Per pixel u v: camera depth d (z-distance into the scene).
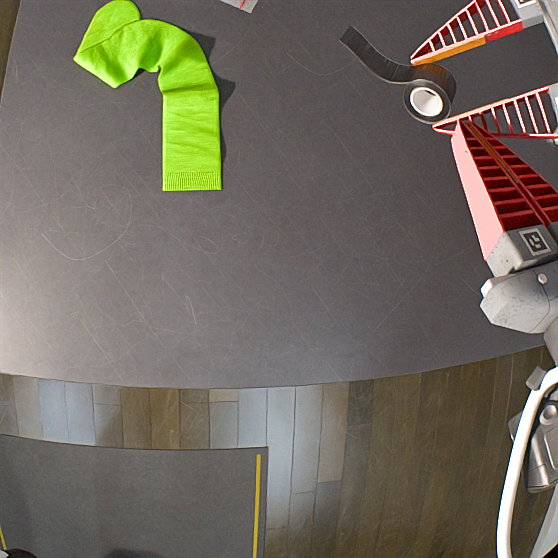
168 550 1.068
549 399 0.146
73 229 0.467
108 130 0.487
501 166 0.247
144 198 0.475
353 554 1.073
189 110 0.487
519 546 1.041
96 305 0.454
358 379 0.448
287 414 1.171
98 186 0.476
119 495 1.103
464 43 0.303
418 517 1.099
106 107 0.491
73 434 1.139
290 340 0.454
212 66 0.504
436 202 0.485
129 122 0.489
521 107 0.514
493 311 0.182
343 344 0.455
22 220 0.467
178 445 1.146
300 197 0.481
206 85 0.489
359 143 0.494
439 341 0.457
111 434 1.144
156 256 0.465
